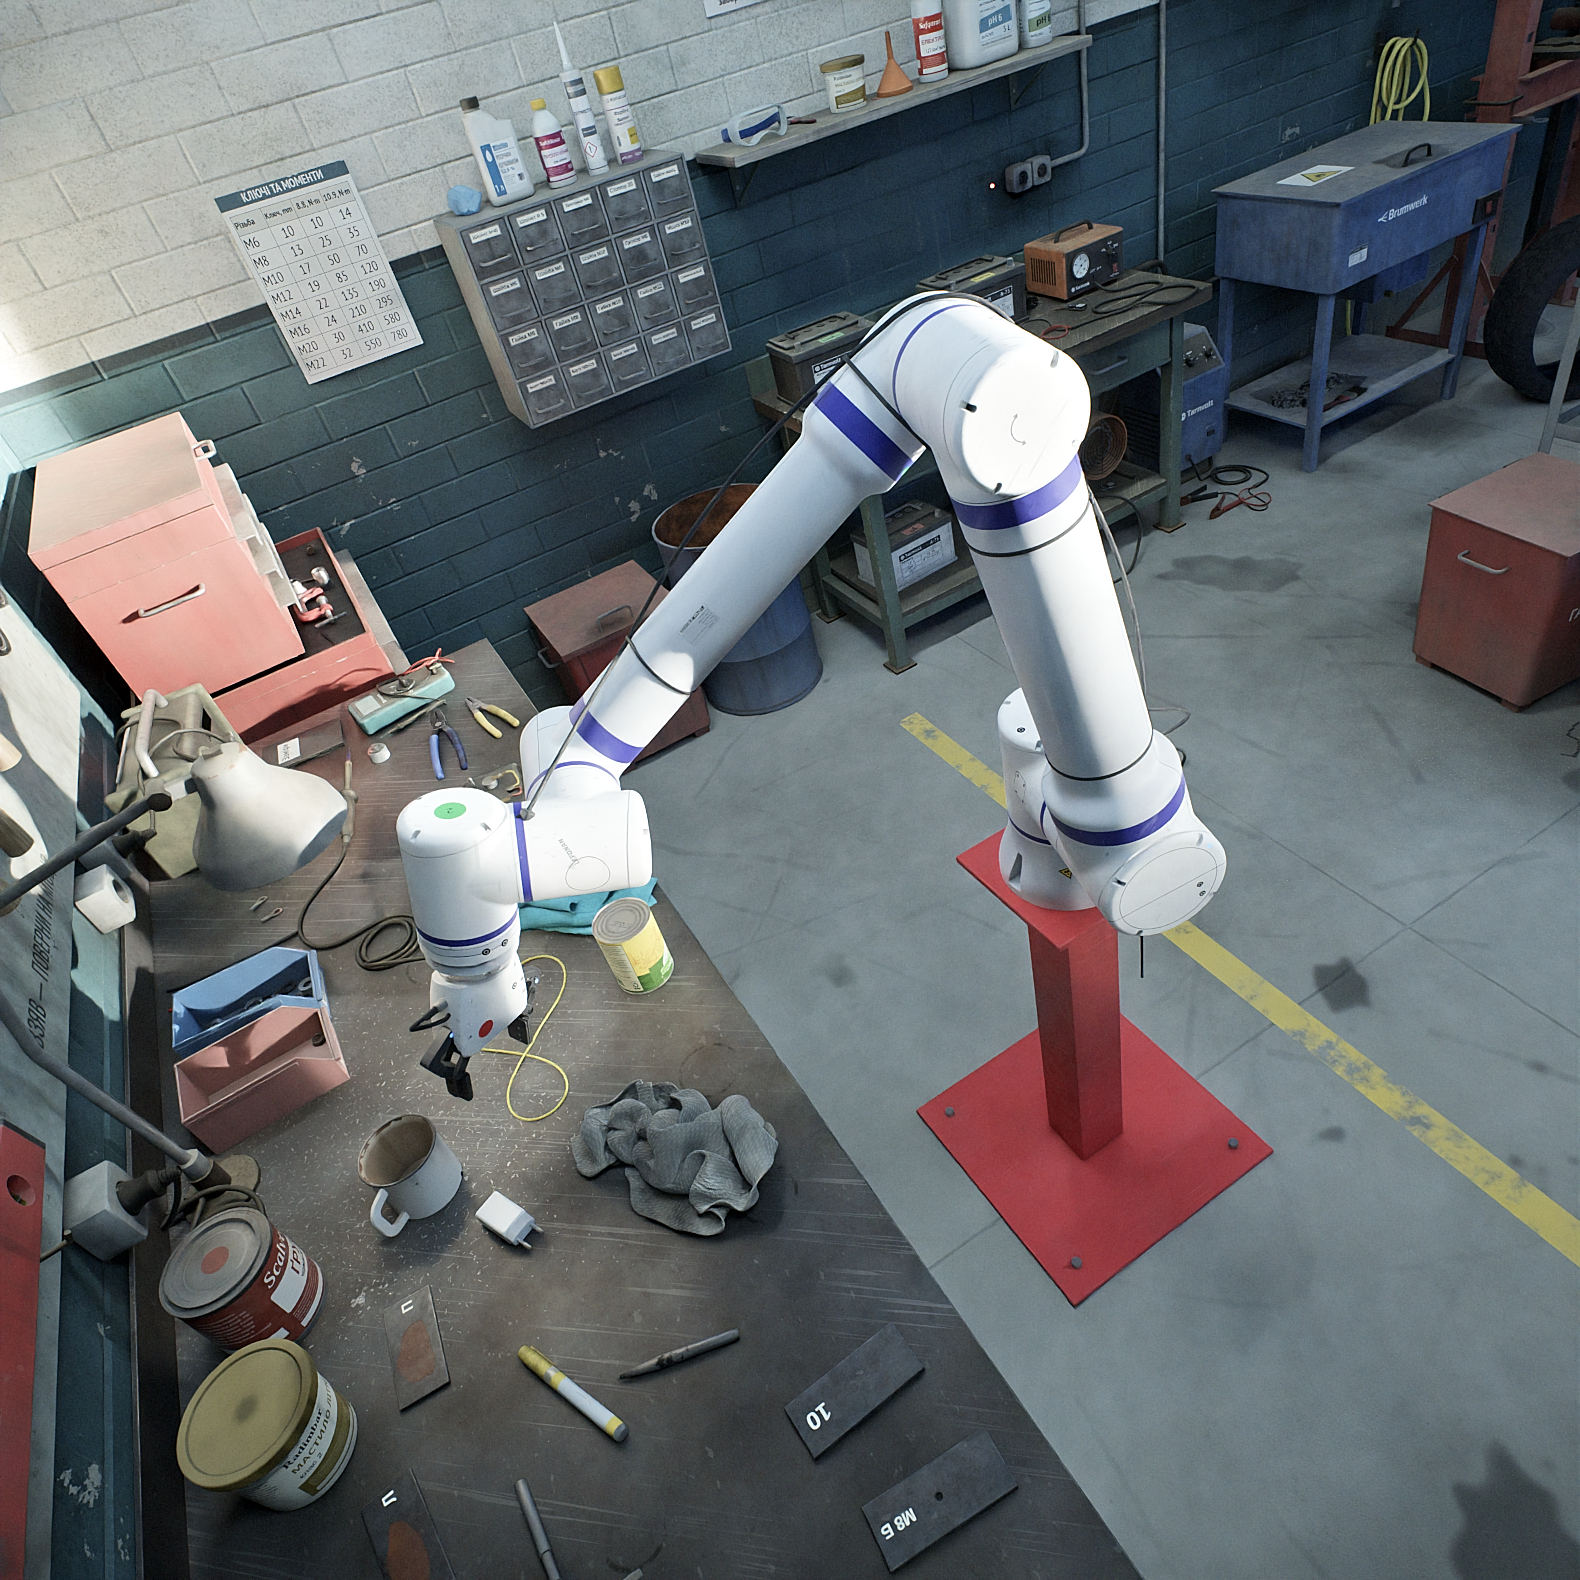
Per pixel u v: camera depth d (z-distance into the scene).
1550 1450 1.526
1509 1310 1.670
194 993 1.422
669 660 1.066
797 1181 1.102
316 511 2.759
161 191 2.291
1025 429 0.837
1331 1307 1.725
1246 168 3.720
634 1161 1.124
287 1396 0.927
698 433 3.182
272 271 2.455
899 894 2.617
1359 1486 1.540
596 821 1.020
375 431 2.735
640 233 2.610
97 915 1.467
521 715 1.904
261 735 2.098
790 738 3.196
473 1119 1.247
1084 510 0.932
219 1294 1.005
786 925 2.615
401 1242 1.142
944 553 3.386
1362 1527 1.503
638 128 2.696
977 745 2.992
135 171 2.254
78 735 1.712
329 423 2.673
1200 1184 1.908
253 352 2.519
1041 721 1.102
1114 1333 1.761
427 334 2.687
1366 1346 1.673
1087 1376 1.721
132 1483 0.939
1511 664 2.589
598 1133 1.150
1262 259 3.493
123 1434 0.963
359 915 1.573
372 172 2.463
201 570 1.937
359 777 1.858
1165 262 3.745
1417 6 3.748
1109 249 3.219
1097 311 3.130
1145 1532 1.550
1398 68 3.667
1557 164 4.539
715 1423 0.941
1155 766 1.149
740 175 2.876
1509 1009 2.057
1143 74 3.338
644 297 2.691
